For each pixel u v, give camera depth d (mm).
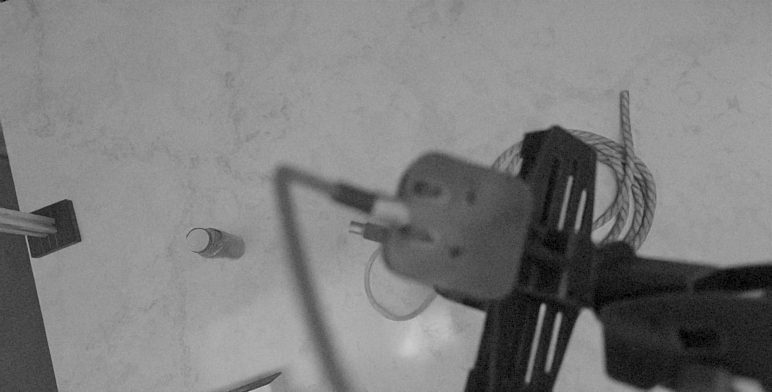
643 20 584
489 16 590
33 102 577
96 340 509
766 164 537
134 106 573
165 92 576
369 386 491
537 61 574
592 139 532
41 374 884
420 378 492
